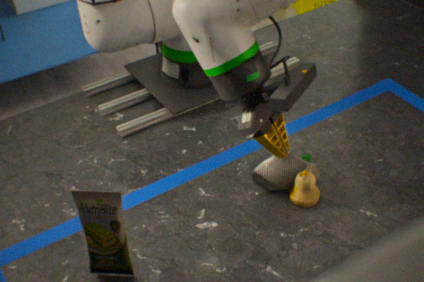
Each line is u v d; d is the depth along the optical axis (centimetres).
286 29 165.2
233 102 139.0
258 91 104.1
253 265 101.3
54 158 125.7
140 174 120.6
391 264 12.5
